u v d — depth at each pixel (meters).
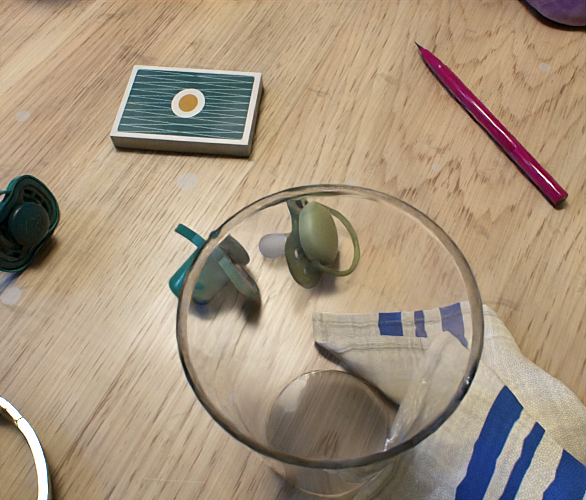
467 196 0.369
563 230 0.357
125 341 0.321
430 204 0.366
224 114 0.388
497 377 0.279
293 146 0.389
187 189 0.372
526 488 0.244
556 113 0.404
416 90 0.415
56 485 0.284
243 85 0.401
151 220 0.360
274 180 0.375
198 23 0.450
